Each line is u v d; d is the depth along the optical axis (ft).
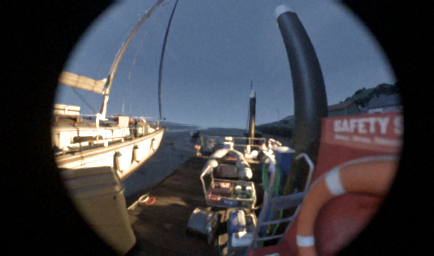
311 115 2.427
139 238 1.497
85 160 1.690
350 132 0.722
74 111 2.184
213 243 2.301
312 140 2.370
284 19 2.576
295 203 1.264
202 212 3.100
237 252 1.864
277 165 2.323
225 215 4.220
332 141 1.013
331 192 0.642
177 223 3.121
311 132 2.413
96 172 1.320
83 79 2.257
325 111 2.239
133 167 5.825
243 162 8.895
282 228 2.336
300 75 2.646
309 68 2.359
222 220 3.813
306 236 0.619
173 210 3.984
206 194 4.314
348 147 0.729
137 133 6.395
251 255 0.908
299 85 2.745
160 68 11.417
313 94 2.367
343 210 0.478
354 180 0.419
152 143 8.537
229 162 11.266
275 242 2.274
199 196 5.825
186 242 2.132
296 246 0.763
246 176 6.563
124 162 4.427
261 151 16.302
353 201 0.417
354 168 0.473
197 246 2.033
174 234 2.404
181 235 2.451
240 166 8.113
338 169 0.680
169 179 7.382
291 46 2.728
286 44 2.997
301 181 2.405
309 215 0.797
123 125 4.633
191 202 5.048
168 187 6.170
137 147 5.551
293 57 2.778
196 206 4.745
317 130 2.299
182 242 2.083
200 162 12.806
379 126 0.340
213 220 2.661
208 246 2.113
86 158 1.762
